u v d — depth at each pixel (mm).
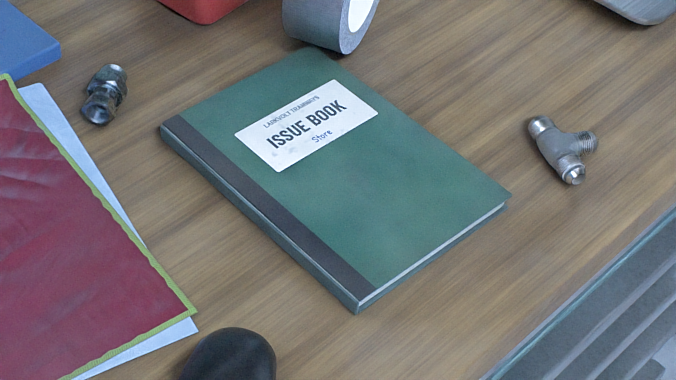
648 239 970
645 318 1066
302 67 807
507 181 751
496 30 869
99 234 703
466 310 672
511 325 665
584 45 859
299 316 665
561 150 747
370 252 683
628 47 859
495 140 779
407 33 862
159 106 793
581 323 909
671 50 858
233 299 672
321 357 644
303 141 751
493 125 790
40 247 694
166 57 832
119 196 730
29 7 870
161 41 846
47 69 818
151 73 819
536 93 817
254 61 832
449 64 837
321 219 701
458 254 703
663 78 834
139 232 708
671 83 830
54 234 702
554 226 723
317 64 810
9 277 676
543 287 687
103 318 656
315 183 724
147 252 694
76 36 847
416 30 865
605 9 893
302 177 727
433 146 752
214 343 607
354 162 739
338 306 671
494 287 685
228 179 724
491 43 857
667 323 1239
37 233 702
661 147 780
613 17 886
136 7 875
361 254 682
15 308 659
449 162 742
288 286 681
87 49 836
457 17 879
